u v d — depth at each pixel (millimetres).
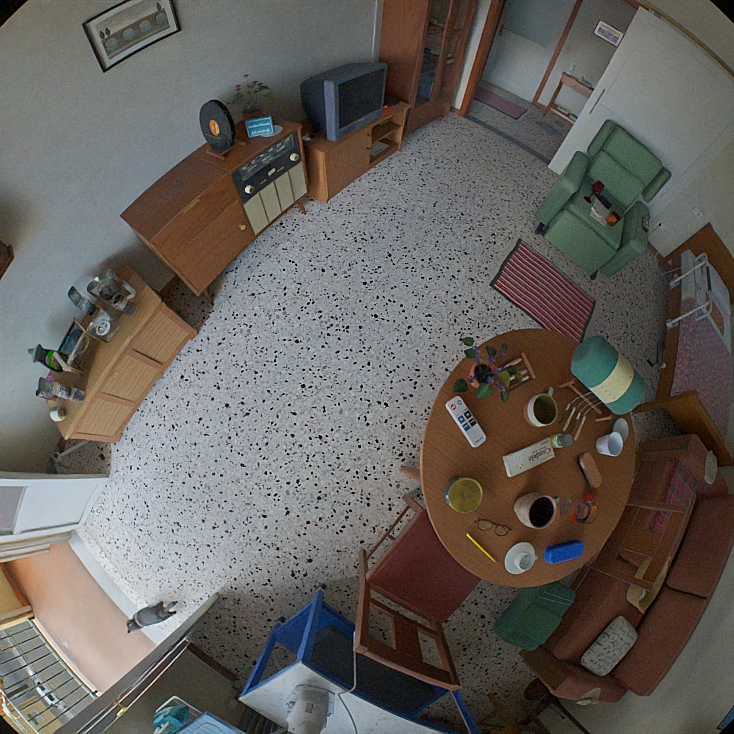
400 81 1706
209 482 1510
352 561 1446
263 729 821
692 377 1313
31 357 975
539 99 2711
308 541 1464
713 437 1156
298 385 1679
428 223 2016
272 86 1238
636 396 757
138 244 1327
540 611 1101
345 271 1876
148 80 669
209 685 950
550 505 768
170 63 676
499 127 2512
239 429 1599
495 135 2447
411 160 2209
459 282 1898
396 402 1681
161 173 1146
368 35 1300
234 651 1223
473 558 806
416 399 1691
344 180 1942
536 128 2614
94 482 1314
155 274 1588
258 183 1378
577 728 652
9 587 885
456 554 809
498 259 1954
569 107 2516
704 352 1380
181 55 679
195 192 1110
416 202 2067
